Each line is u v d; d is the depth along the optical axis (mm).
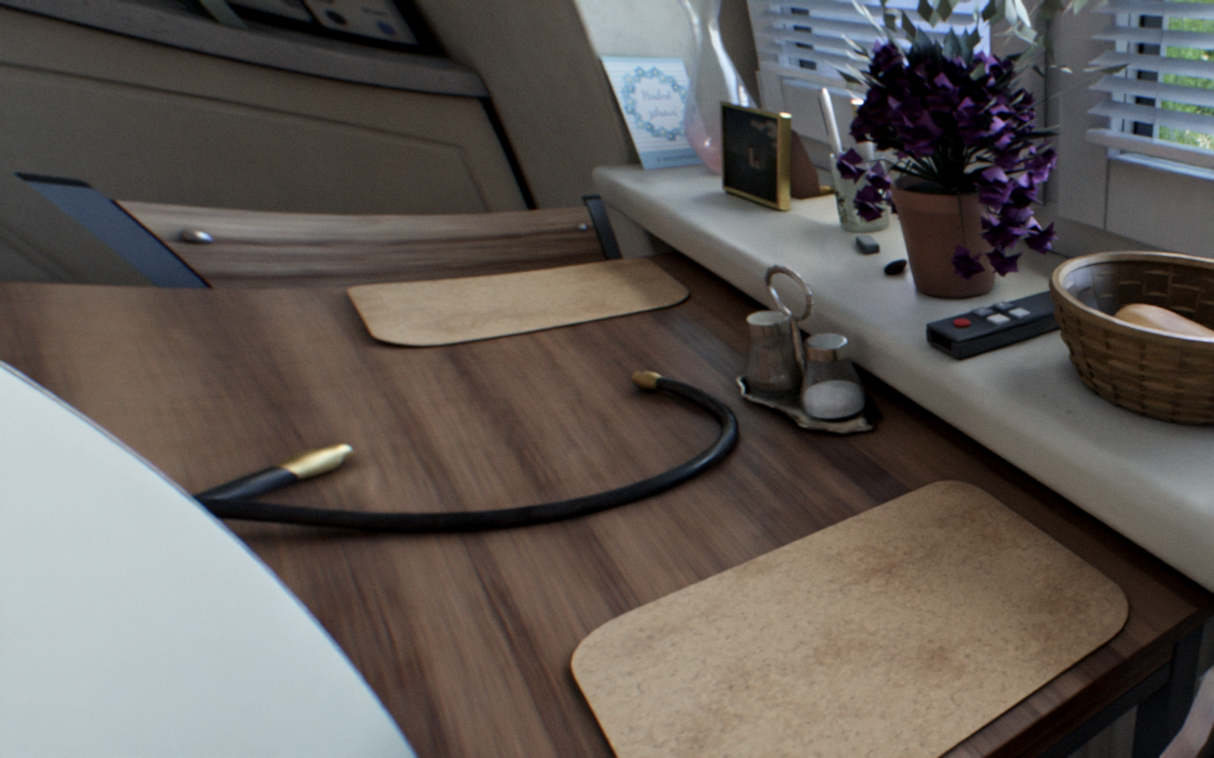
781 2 1095
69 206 908
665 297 971
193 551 317
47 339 785
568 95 1328
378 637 480
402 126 1698
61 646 295
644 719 423
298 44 1609
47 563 292
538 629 485
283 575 529
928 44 682
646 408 732
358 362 790
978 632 486
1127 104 718
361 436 673
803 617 494
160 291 892
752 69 1296
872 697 440
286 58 1603
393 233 1020
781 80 1216
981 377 616
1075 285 637
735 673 453
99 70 1559
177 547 314
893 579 527
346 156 1677
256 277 959
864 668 459
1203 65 643
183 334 814
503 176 1807
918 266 756
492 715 430
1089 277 648
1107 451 522
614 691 438
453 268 1059
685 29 1215
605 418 713
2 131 1553
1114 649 481
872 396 767
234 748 330
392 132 1695
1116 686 489
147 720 310
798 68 1125
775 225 970
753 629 484
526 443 672
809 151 1274
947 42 671
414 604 503
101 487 301
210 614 321
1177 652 530
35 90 1549
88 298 861
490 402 732
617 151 1245
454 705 436
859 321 717
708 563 542
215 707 323
